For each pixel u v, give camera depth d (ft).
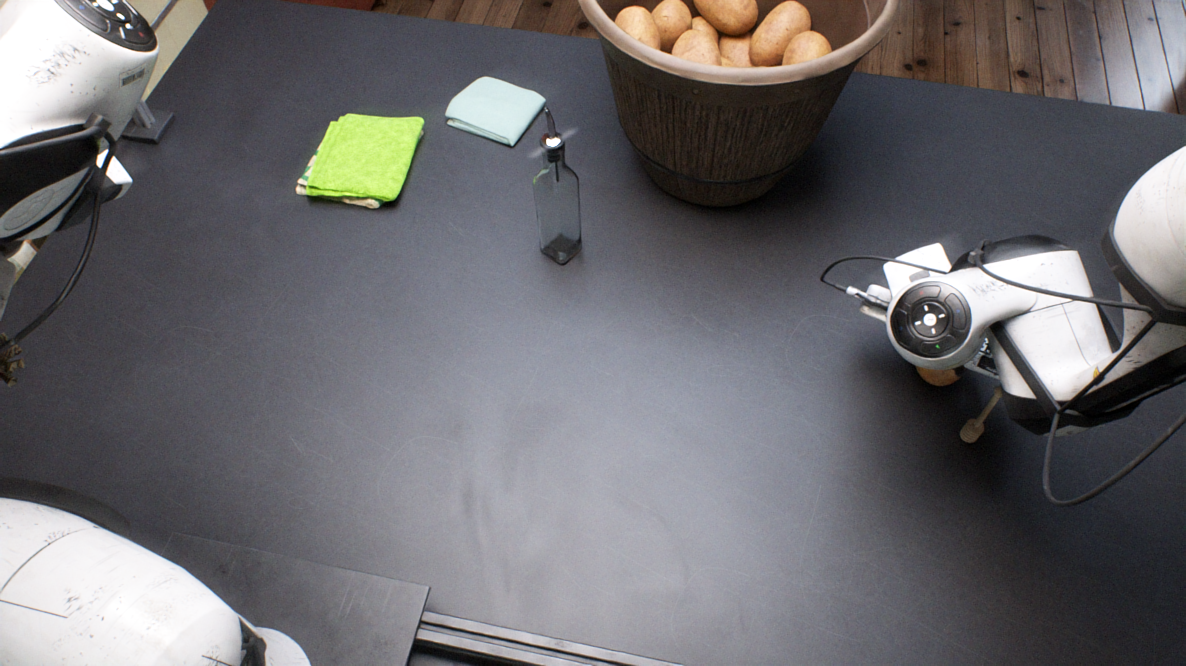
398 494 3.266
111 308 3.755
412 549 3.147
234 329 3.687
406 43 4.711
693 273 3.826
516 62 4.614
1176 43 8.618
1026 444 3.352
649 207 4.041
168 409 3.476
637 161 4.204
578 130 4.326
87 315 3.735
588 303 3.743
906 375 3.529
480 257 3.888
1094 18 8.842
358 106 4.440
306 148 4.278
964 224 3.966
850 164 4.180
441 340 3.646
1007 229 3.947
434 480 3.296
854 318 3.686
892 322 2.596
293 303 3.759
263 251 3.920
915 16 8.880
